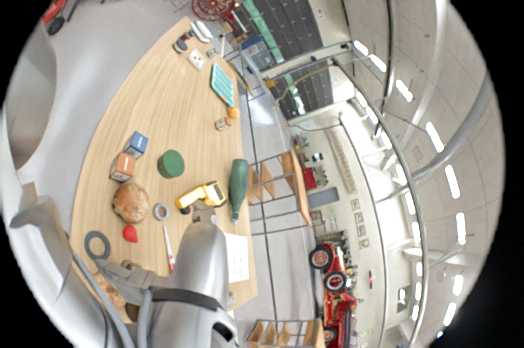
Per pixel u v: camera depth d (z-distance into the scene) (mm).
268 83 4332
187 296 62
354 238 7785
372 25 3732
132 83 403
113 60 976
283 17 5622
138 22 1270
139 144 329
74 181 585
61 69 421
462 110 1160
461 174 1622
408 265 4914
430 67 1686
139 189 319
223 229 632
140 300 71
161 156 447
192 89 734
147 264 296
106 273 73
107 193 271
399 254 5666
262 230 2863
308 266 5416
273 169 4786
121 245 257
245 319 1475
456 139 1320
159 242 359
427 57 1602
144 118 435
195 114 705
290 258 3774
